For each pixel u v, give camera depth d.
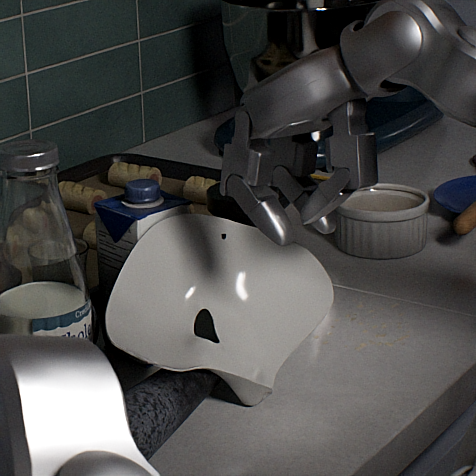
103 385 0.376
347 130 0.818
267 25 1.366
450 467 0.943
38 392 0.362
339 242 1.155
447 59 0.746
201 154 1.492
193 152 1.502
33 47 1.377
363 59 0.784
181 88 1.596
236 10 1.394
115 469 0.348
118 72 1.495
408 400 0.865
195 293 0.922
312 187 0.891
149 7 1.522
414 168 1.382
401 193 1.181
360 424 0.839
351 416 0.851
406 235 1.119
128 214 0.921
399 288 1.059
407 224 1.116
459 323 0.981
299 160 0.883
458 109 0.748
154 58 1.544
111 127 1.500
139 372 0.944
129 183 0.945
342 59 0.804
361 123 0.835
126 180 1.355
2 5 1.331
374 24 0.780
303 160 0.882
